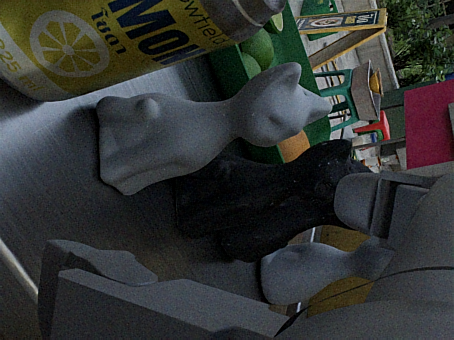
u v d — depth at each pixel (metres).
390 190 0.177
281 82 0.217
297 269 0.396
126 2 0.170
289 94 0.220
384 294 0.068
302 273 0.394
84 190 0.246
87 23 0.178
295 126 0.227
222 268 0.356
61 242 0.129
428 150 0.798
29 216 0.213
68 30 0.181
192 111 0.245
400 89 6.664
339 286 0.626
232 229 0.351
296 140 0.460
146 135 0.251
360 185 0.187
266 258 0.411
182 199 0.313
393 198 0.178
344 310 0.050
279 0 0.195
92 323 0.090
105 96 0.275
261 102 0.220
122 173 0.255
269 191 0.294
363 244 0.389
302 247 0.409
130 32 0.177
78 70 0.195
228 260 0.366
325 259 0.394
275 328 0.085
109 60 0.190
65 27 0.181
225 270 0.359
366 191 0.183
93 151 0.258
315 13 4.412
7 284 0.210
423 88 0.978
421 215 0.086
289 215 0.345
